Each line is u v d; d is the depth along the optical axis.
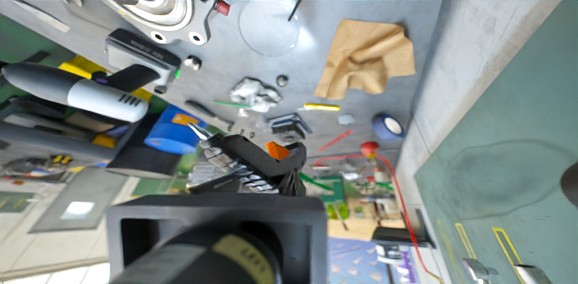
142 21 0.199
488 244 0.285
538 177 0.174
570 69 0.130
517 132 0.187
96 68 1.106
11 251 3.047
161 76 0.369
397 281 8.599
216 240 0.062
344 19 0.291
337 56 0.360
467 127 0.273
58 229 3.577
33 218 3.303
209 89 0.482
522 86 0.170
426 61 0.405
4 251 2.992
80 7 0.292
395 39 0.286
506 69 0.183
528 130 0.174
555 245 0.172
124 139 1.433
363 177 1.578
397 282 8.580
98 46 0.363
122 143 1.416
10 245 3.050
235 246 0.061
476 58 0.247
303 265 0.082
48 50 1.134
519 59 0.167
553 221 0.169
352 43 0.328
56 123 1.923
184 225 0.078
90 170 4.149
